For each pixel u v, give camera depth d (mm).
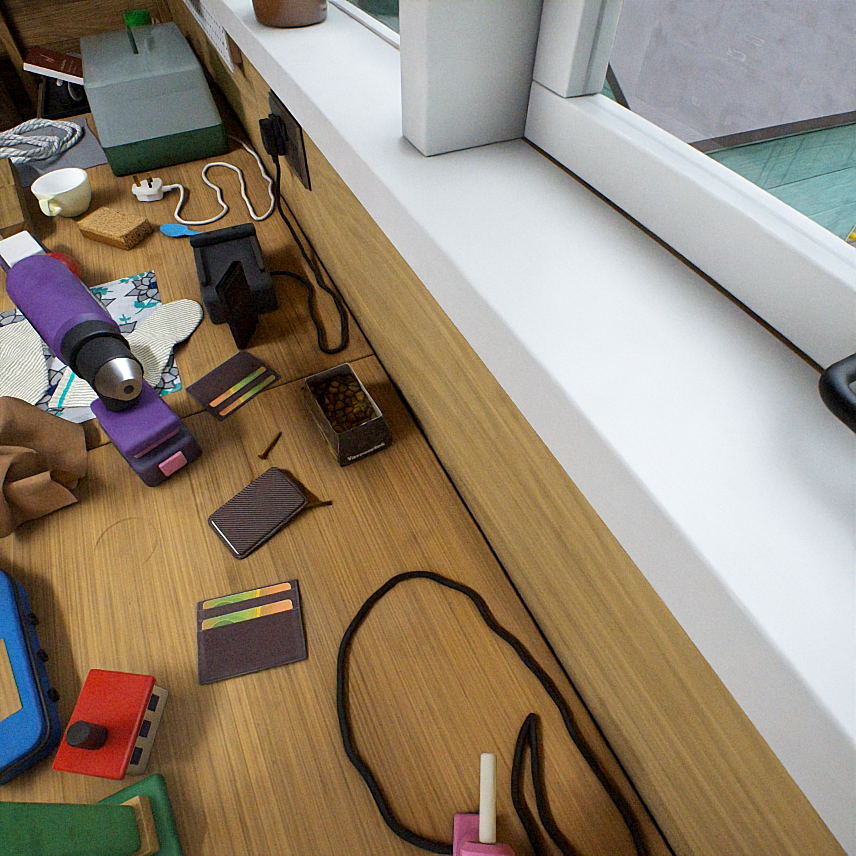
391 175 323
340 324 738
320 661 463
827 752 145
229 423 627
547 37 298
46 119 1140
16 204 859
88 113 1204
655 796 379
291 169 804
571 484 337
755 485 187
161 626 478
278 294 778
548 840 383
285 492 556
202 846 377
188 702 439
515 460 406
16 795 391
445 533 543
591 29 279
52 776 400
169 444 558
